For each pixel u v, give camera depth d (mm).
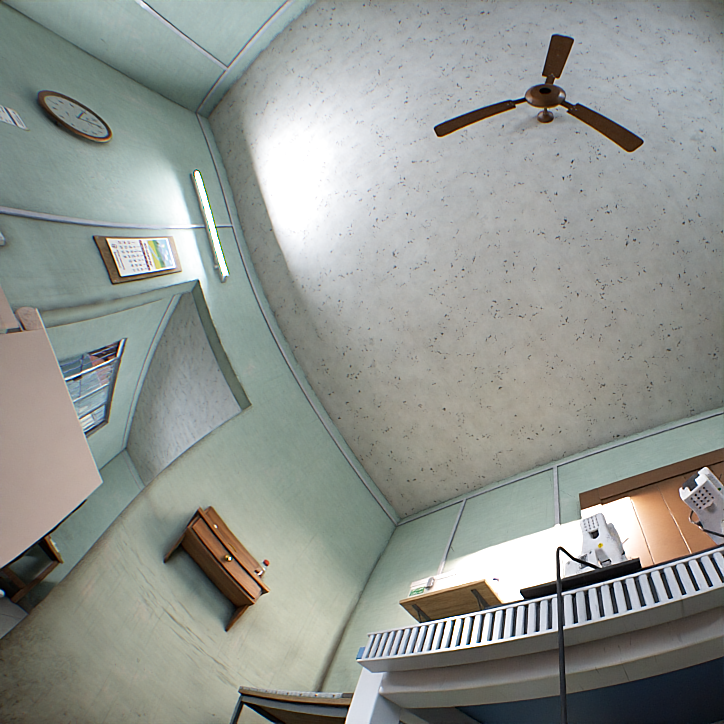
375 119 677
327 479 1871
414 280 1521
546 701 443
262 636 1119
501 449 2252
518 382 1966
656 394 2030
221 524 1036
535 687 302
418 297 1589
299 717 777
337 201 1066
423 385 1936
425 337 1747
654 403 2070
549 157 1092
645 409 2096
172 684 522
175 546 712
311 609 1483
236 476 1176
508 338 1792
